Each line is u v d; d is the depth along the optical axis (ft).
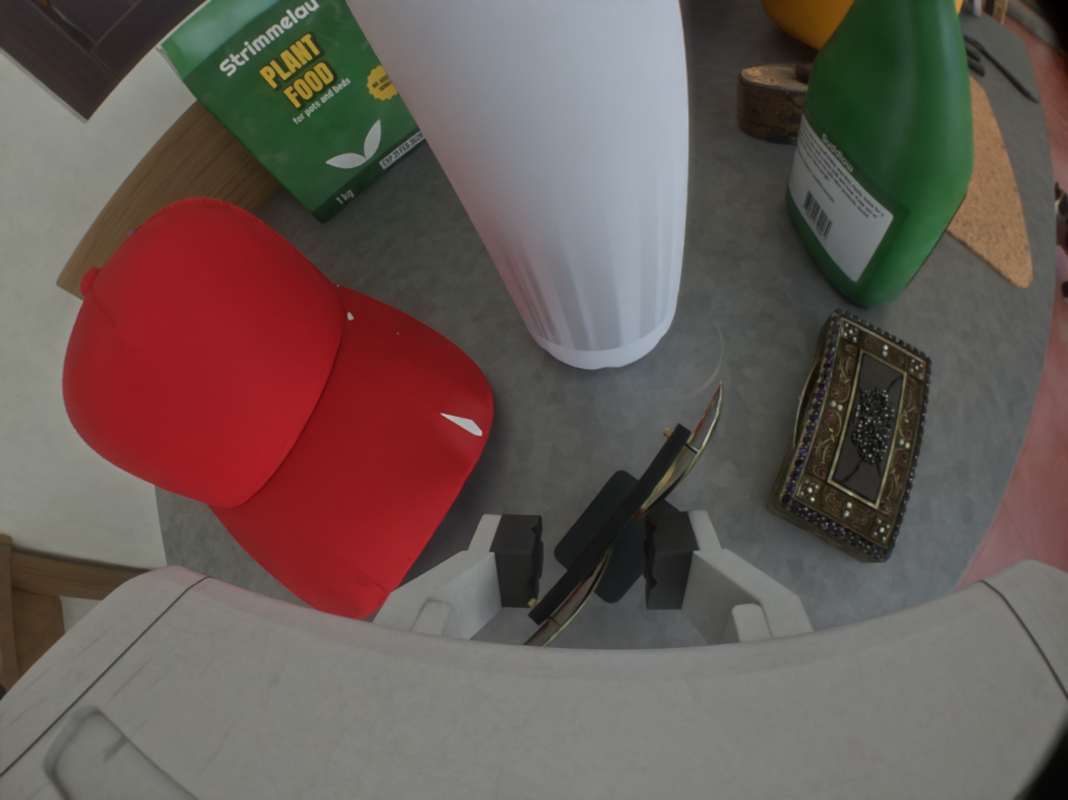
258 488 0.540
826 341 0.371
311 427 0.535
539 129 0.210
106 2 0.590
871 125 0.215
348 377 0.562
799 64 0.397
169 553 0.802
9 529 1.392
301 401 0.527
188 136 0.928
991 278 0.251
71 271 0.957
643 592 0.420
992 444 0.218
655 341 0.476
